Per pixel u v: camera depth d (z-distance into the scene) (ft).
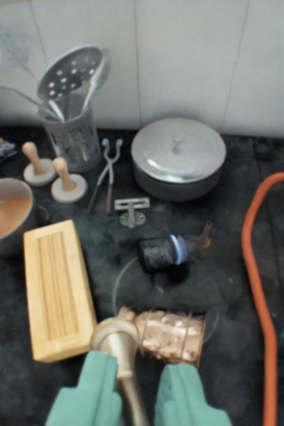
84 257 1.489
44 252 1.265
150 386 1.096
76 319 1.071
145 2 1.390
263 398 1.034
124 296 1.346
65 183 1.704
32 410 1.044
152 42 1.576
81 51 0.936
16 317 1.298
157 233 1.561
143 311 1.121
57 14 1.487
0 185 1.579
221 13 1.383
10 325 1.274
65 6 1.446
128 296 1.345
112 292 1.361
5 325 1.274
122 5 1.417
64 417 0.178
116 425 0.185
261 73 1.634
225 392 1.063
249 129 2.005
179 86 1.798
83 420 0.177
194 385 0.245
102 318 1.285
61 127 1.567
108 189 1.785
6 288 1.394
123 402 0.275
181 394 0.230
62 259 1.239
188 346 0.966
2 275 1.440
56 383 1.113
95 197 1.742
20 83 1.913
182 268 1.423
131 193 1.755
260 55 1.541
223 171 1.836
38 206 1.584
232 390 1.065
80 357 1.179
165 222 1.605
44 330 1.051
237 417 0.999
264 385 1.065
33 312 1.087
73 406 0.191
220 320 1.251
